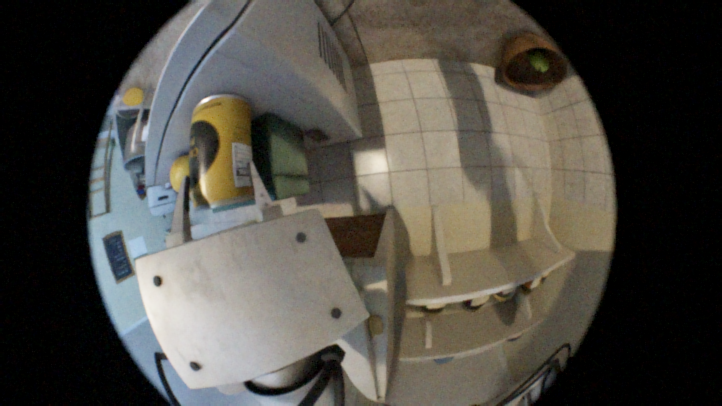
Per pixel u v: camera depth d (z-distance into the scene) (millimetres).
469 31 109
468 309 302
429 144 366
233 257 62
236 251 64
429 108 340
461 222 389
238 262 62
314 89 129
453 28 125
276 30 52
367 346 161
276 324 58
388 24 169
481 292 222
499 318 305
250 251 68
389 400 323
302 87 120
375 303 162
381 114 383
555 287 149
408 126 371
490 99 262
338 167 451
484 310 384
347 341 167
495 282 224
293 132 210
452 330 369
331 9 118
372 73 354
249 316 53
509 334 212
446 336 354
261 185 110
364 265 156
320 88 135
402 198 420
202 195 87
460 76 275
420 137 369
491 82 237
